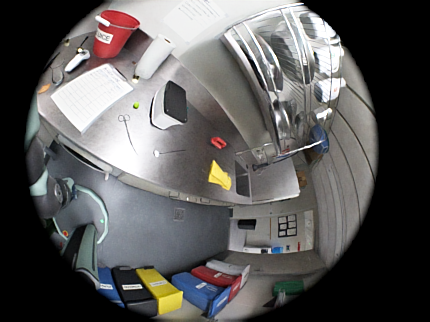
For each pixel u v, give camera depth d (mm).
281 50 232
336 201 463
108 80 266
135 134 345
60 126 118
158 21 247
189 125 626
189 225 1351
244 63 248
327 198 713
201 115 783
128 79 352
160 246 889
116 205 747
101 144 235
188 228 1315
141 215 913
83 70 166
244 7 162
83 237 189
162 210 1138
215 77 545
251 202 1178
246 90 587
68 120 143
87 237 207
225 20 248
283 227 2143
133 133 339
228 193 757
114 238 568
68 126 144
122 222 718
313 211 1062
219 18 242
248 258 1182
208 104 710
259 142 1023
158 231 973
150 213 1004
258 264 890
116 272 305
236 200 836
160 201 1166
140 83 406
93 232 300
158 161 395
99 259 311
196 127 679
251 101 649
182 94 457
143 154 352
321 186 945
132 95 362
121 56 320
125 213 786
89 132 205
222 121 834
